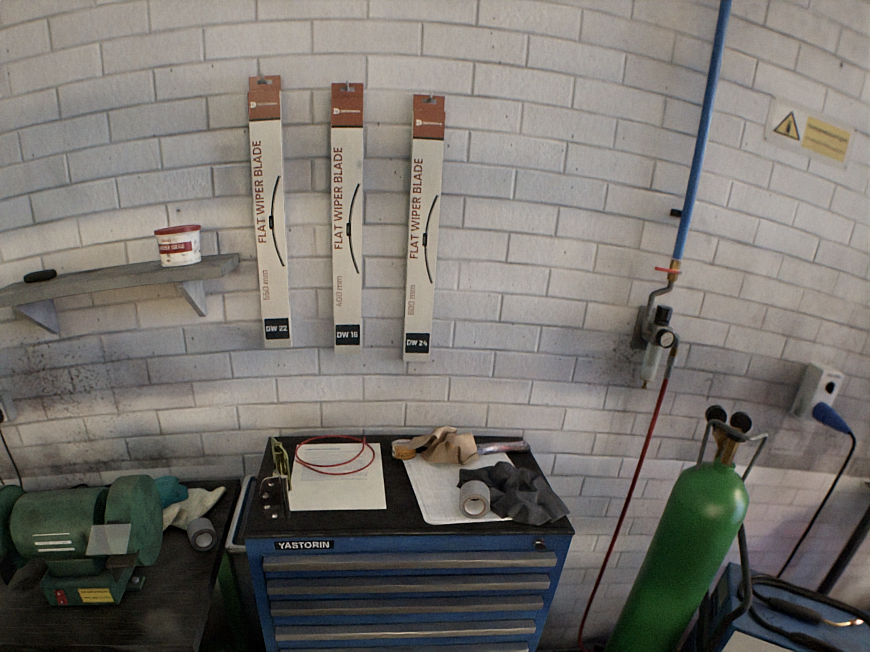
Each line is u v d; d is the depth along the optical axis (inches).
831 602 49.17
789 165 35.65
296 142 35.90
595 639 81.27
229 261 38.70
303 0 27.94
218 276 36.67
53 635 38.86
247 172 37.24
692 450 58.36
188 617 41.02
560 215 40.82
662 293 43.80
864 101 30.18
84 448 53.75
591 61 31.37
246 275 43.46
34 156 33.29
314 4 28.23
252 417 53.34
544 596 46.92
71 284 35.41
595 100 33.65
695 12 27.54
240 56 30.56
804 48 28.06
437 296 45.99
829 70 28.94
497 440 53.31
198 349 47.82
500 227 41.66
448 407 53.97
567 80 32.63
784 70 29.72
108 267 40.72
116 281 35.84
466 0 28.36
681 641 66.79
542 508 43.60
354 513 42.64
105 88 30.66
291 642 48.85
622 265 43.86
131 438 53.60
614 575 71.91
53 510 36.12
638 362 50.80
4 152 32.45
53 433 52.04
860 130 32.11
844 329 46.85
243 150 35.93
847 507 65.24
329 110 34.28
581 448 57.91
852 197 36.75
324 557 41.79
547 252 43.21
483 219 41.16
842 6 24.92
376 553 42.29
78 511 36.22
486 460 49.64
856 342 47.81
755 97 31.82
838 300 44.58
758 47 28.74
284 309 44.97
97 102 31.32
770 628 46.34
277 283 43.20
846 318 45.92
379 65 31.94
